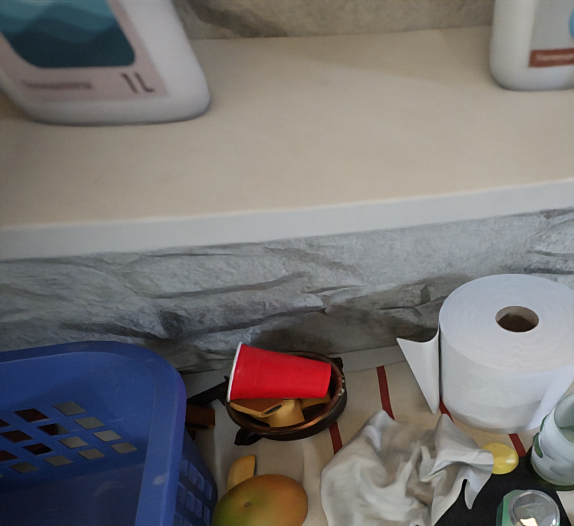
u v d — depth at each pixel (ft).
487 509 1.859
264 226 0.716
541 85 0.953
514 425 2.006
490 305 1.796
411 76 1.028
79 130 0.841
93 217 0.672
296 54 1.103
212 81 0.995
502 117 0.899
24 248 0.685
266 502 1.614
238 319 2.061
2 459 2.028
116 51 0.753
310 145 0.826
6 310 1.793
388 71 1.045
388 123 0.885
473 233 1.862
